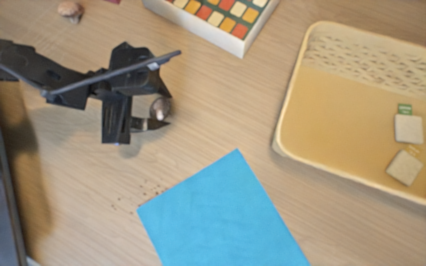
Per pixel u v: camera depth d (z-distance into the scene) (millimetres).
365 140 374
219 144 383
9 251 313
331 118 384
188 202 362
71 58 430
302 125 383
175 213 359
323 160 369
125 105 273
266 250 343
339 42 338
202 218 356
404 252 338
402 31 420
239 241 347
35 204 371
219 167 374
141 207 362
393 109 384
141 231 356
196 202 362
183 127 392
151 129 316
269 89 403
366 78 387
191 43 428
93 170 380
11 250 313
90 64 426
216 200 362
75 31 443
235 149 379
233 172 371
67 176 380
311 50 369
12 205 364
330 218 352
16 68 195
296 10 437
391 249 339
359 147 372
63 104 239
